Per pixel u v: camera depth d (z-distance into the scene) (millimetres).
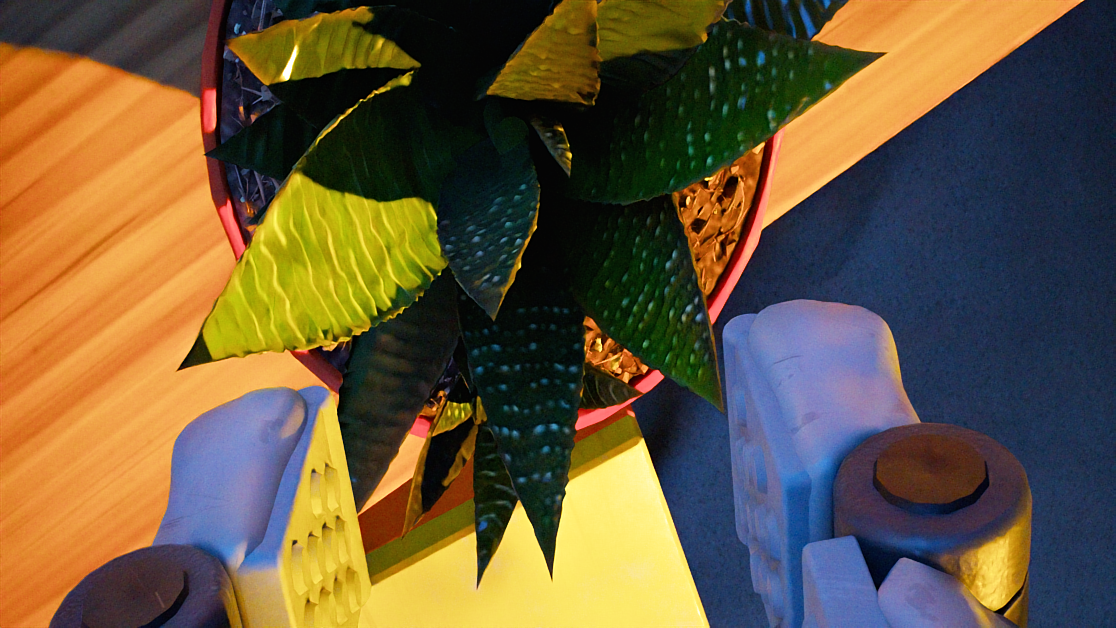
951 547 79
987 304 1300
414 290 152
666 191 150
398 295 149
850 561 81
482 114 177
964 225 1271
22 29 251
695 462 1307
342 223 144
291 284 132
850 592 78
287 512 95
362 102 150
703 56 148
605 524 385
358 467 156
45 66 253
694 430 1297
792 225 1248
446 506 400
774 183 280
